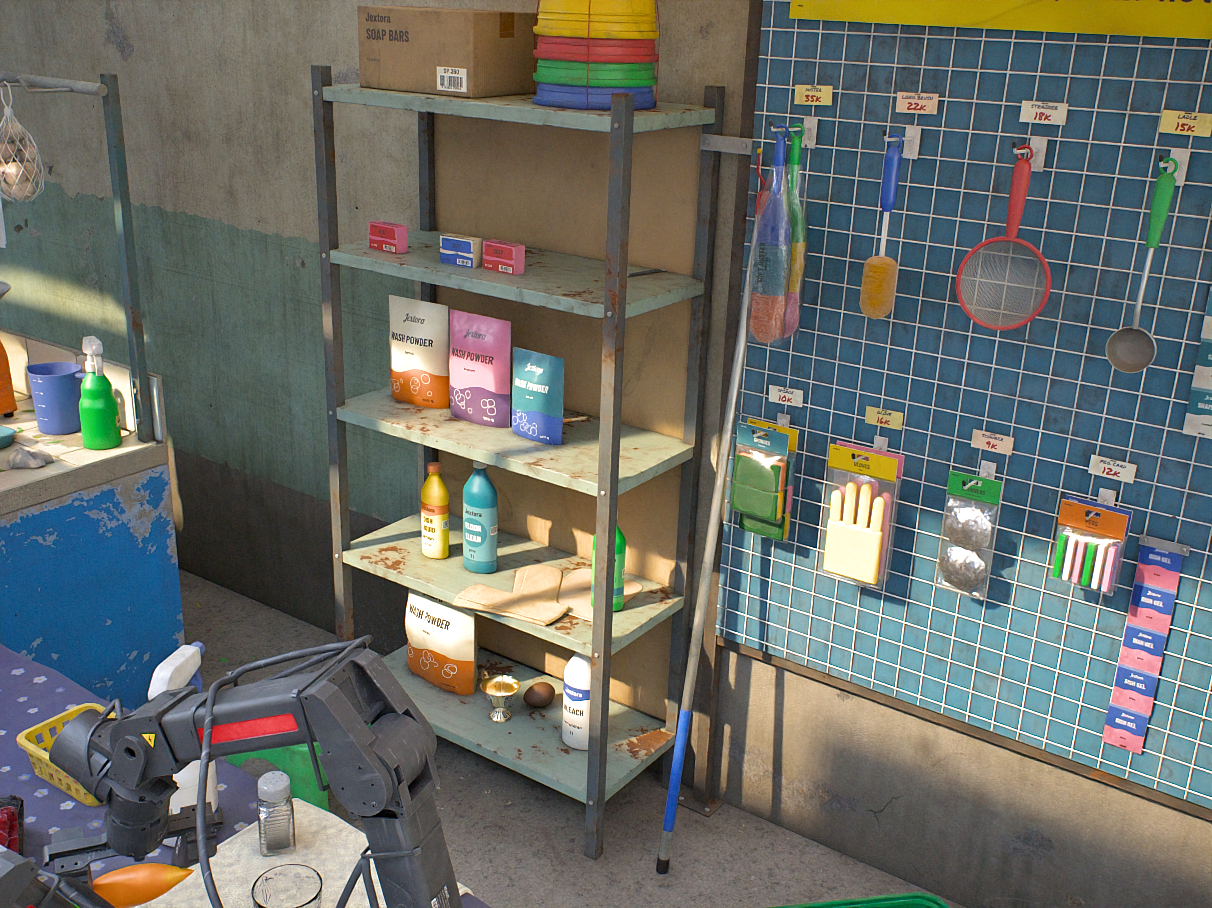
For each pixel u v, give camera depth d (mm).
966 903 2660
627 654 3001
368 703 1122
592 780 2698
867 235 2331
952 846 2642
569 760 2836
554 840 2822
